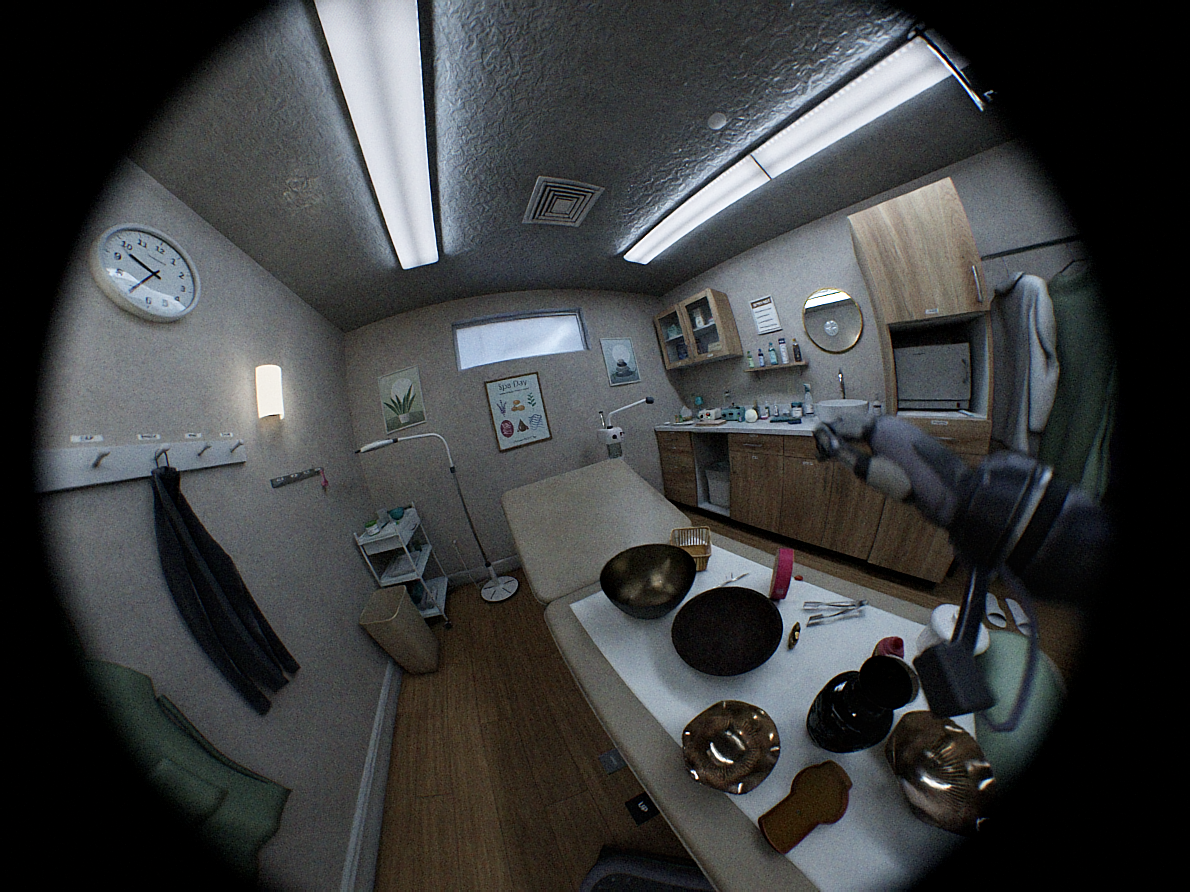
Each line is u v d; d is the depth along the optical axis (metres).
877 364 0.669
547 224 0.976
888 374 0.514
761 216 0.761
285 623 0.267
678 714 0.231
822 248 0.673
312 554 0.580
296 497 0.578
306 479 0.683
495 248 1.088
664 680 0.320
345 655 0.465
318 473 0.796
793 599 0.369
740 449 1.542
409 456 1.547
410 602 0.979
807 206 0.508
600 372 2.135
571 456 2.087
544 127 0.320
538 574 0.751
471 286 1.448
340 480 1.025
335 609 0.574
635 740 0.200
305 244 0.318
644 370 2.331
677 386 2.531
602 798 0.222
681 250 1.366
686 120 0.259
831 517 0.896
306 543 0.564
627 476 1.205
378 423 1.415
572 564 0.786
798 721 0.111
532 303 1.823
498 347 1.855
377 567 1.151
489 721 0.565
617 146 0.438
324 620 0.468
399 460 1.513
